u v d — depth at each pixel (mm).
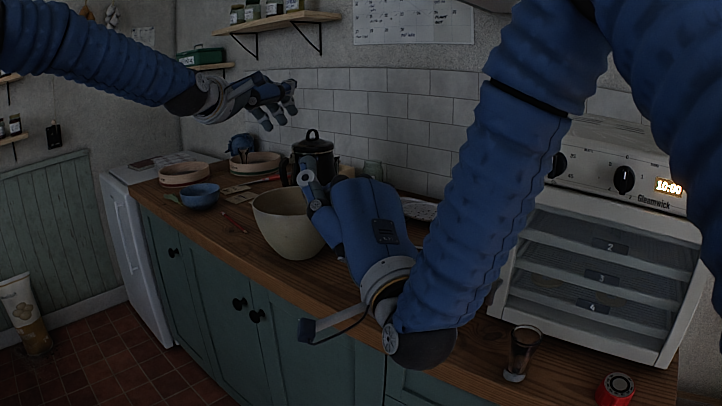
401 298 400
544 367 469
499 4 750
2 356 1348
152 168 1783
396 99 1159
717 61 96
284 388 963
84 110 1726
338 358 756
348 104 1290
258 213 759
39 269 1631
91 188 1844
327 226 535
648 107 157
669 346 367
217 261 998
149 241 1425
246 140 1621
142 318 1864
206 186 1162
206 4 1746
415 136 1149
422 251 380
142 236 1509
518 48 246
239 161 1558
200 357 1412
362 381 711
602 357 459
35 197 1574
